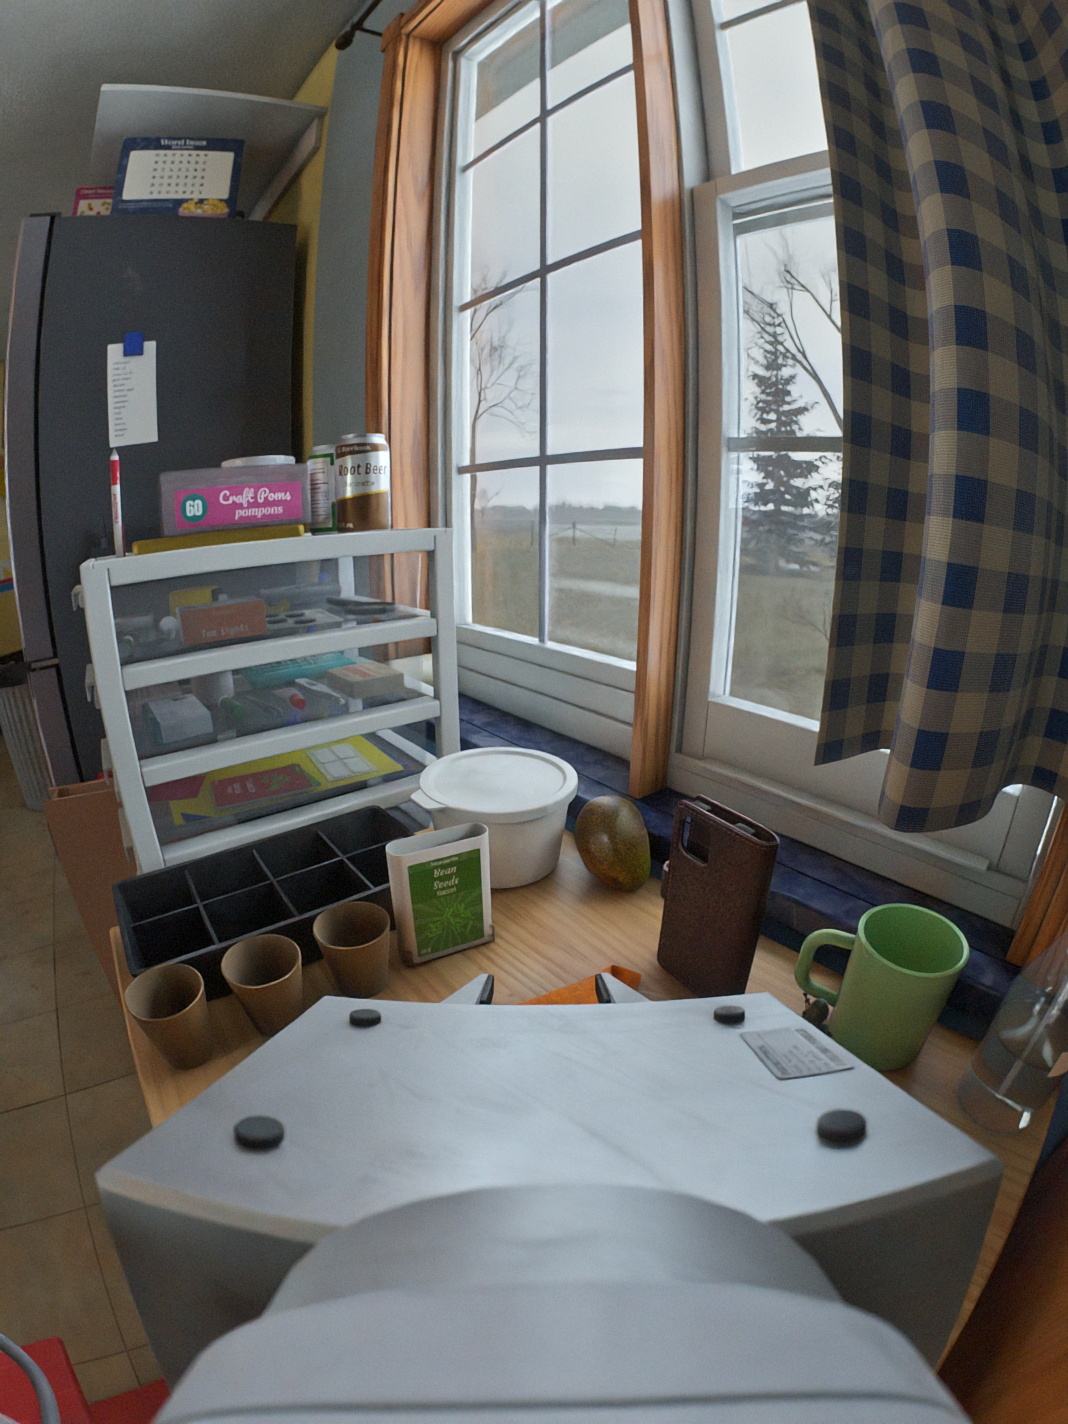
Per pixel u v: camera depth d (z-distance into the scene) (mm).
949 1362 196
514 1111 69
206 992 407
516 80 1135
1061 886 322
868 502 346
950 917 435
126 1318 504
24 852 1766
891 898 471
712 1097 70
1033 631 270
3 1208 599
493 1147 59
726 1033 94
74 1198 681
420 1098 72
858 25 218
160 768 525
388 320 874
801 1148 54
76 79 678
